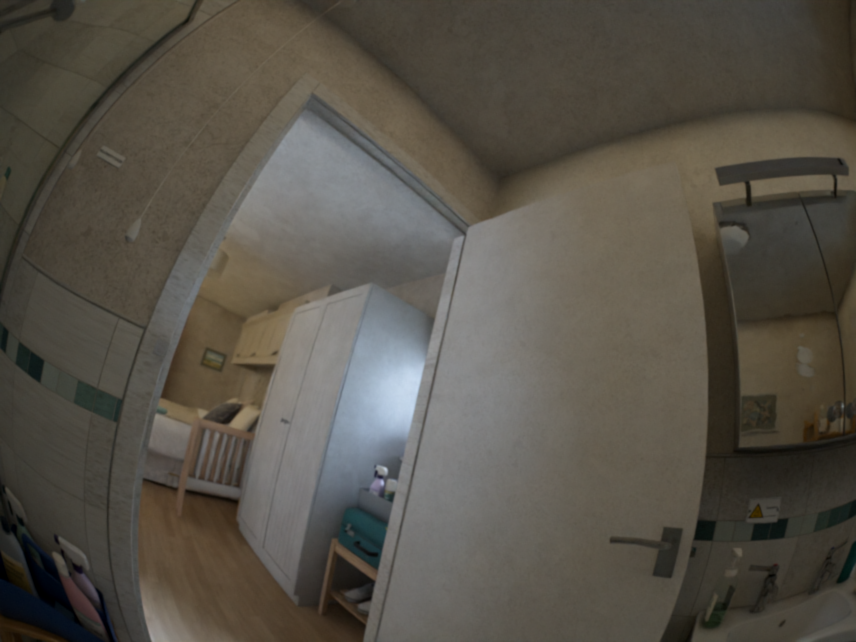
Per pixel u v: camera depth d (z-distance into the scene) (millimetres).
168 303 557
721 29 502
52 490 280
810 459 416
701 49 636
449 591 754
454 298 1209
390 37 933
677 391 598
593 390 735
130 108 445
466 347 1075
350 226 2203
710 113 861
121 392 472
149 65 441
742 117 764
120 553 377
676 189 741
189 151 587
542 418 799
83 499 350
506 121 1224
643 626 426
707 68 695
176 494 2321
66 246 379
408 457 1117
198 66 561
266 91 722
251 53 670
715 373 677
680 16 556
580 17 724
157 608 765
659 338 665
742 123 762
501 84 1063
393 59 1026
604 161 1154
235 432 2376
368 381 1964
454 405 1015
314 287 3386
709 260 773
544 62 931
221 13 560
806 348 426
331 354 2043
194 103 576
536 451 774
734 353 626
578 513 640
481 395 959
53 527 234
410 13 831
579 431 720
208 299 4764
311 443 1824
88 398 413
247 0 611
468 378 1019
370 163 1066
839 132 364
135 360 499
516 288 1022
